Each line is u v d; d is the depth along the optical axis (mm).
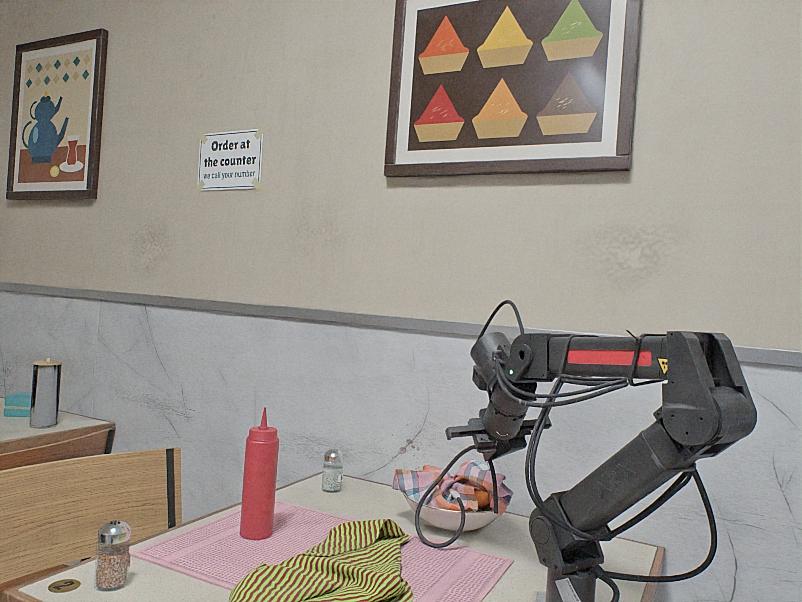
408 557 983
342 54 1467
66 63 1901
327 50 1487
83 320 1858
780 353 1044
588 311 1196
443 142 1325
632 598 903
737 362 693
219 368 1612
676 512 1117
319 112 1492
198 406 1642
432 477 1128
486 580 921
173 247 1699
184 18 1704
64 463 1200
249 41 1597
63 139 1898
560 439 1213
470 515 1057
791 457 1040
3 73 2075
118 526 825
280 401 1521
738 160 1088
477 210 1304
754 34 1082
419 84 1355
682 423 655
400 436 1371
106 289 1816
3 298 2040
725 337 703
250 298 1572
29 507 1144
